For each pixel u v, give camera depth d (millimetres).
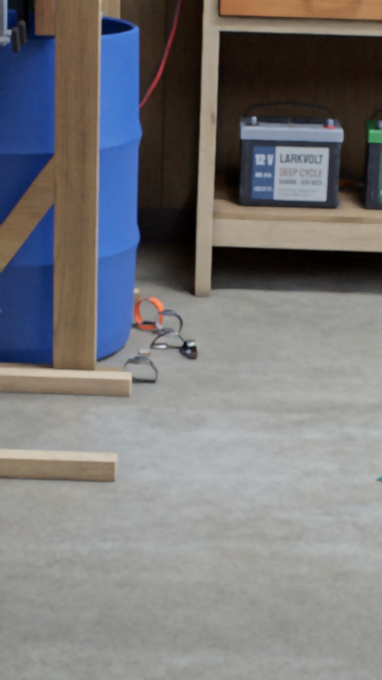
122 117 3636
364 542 2861
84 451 3233
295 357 3844
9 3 4383
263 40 4681
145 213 4830
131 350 3858
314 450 3275
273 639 2510
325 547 2836
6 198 3531
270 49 4688
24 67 3458
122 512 2954
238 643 2495
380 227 4267
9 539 2829
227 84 4719
